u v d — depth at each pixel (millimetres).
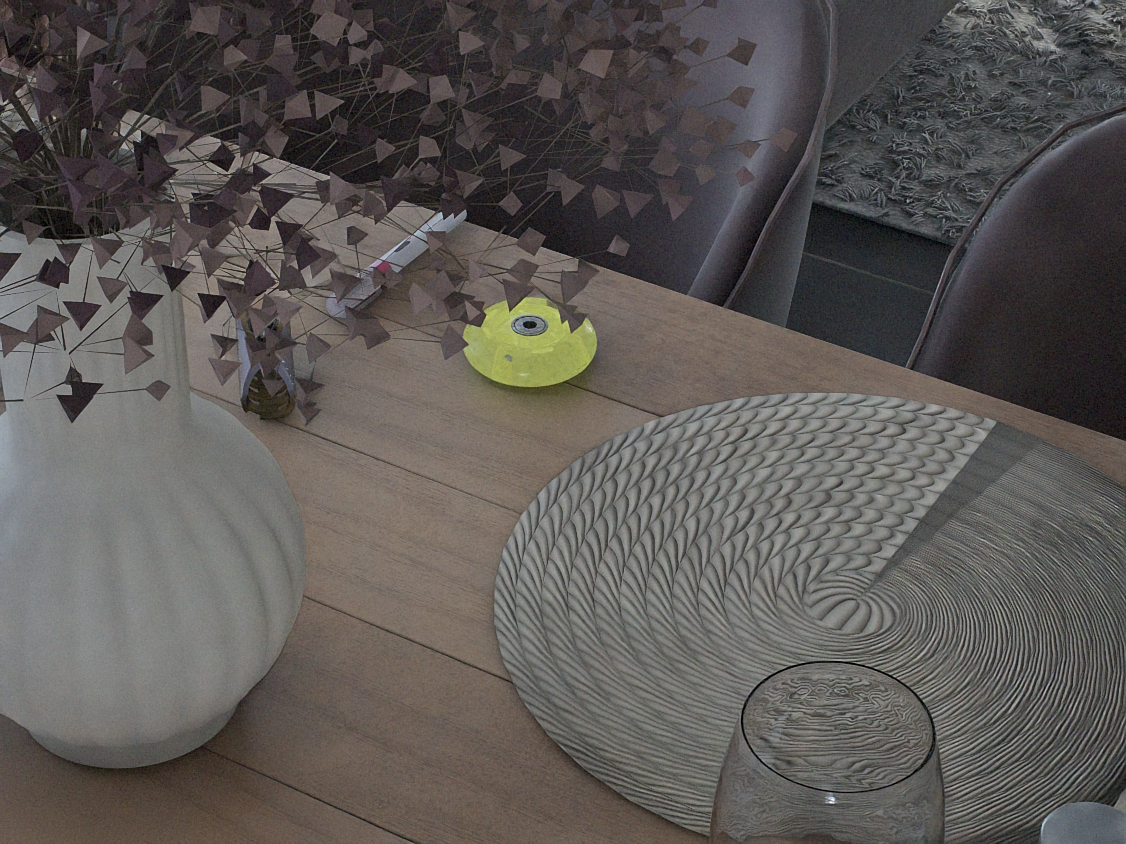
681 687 1328
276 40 907
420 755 1291
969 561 1413
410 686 1331
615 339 1584
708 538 1425
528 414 1521
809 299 2996
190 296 1615
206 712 1236
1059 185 1744
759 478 1469
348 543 1423
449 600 1386
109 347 1148
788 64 1880
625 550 1416
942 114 3324
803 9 1896
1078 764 1288
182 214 989
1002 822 1255
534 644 1353
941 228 3103
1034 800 1267
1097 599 1389
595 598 1384
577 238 2092
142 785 1272
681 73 1076
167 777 1276
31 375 1161
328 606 1382
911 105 3344
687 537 1426
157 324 1159
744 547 1420
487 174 2111
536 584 1392
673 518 1438
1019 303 1746
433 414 1520
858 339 2932
